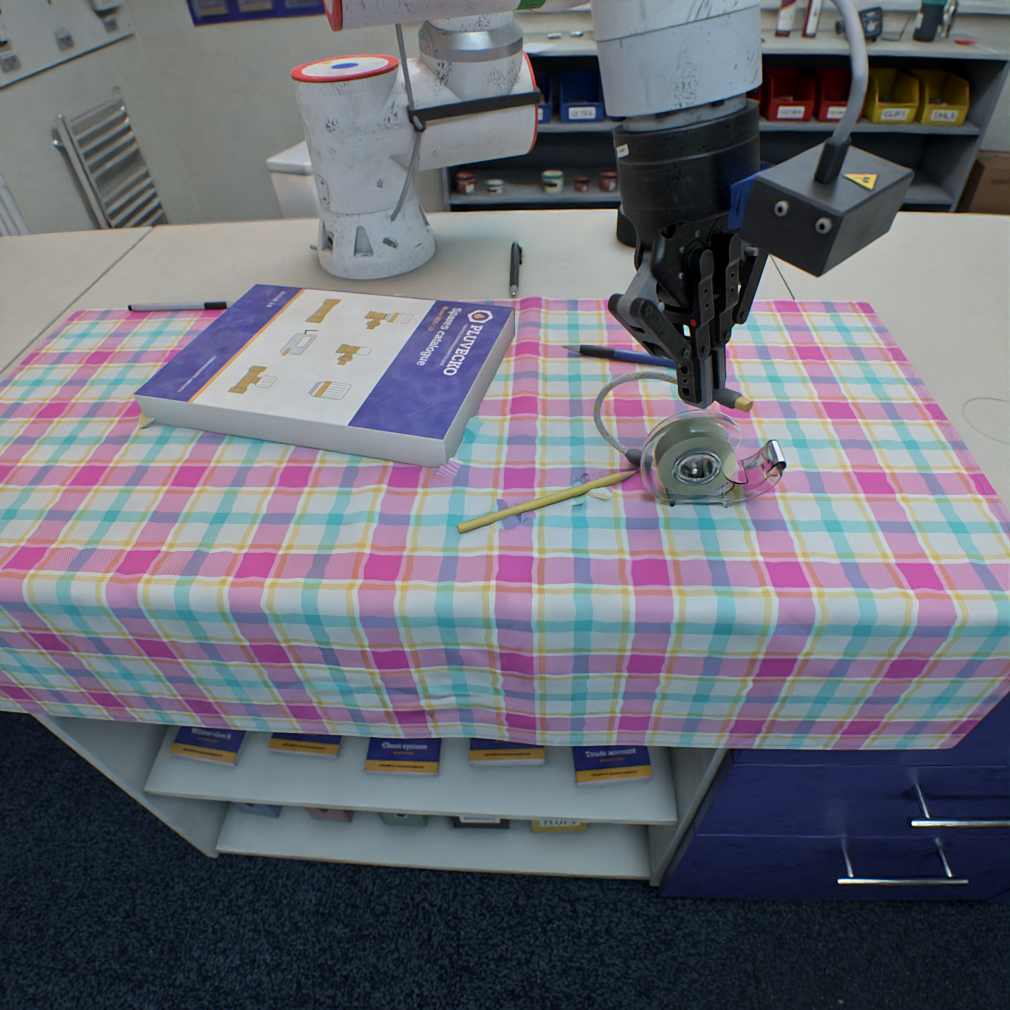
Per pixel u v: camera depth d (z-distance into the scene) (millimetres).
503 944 1074
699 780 724
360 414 522
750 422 545
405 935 1089
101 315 739
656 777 878
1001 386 569
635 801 857
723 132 301
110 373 647
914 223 827
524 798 867
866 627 410
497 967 1050
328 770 905
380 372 563
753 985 1011
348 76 628
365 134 669
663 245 340
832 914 1076
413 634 446
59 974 1051
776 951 1043
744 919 1081
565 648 445
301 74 650
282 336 616
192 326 706
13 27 1774
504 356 631
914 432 527
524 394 579
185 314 727
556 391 587
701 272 351
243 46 2403
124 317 731
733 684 468
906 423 536
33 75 1889
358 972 1052
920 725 500
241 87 2510
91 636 478
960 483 483
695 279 357
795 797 682
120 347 683
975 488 479
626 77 296
